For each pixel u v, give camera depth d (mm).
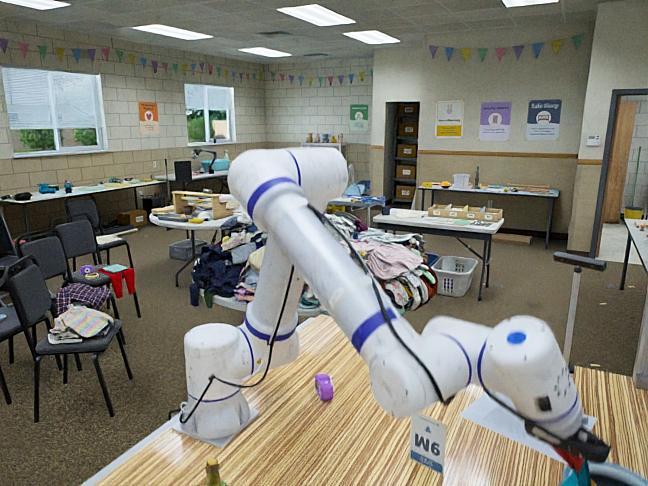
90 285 3871
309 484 1212
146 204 8361
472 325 847
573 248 6106
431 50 7308
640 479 976
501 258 6116
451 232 4631
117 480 1226
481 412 1509
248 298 2594
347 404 1553
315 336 2044
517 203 7241
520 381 706
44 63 6709
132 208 8339
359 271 869
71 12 5839
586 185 5887
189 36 7480
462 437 1391
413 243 3167
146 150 8469
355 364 1808
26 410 2918
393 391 729
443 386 740
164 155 8852
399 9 5710
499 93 7030
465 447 1348
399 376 713
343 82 10449
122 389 3144
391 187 10129
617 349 3683
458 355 771
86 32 7145
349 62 10289
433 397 731
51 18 6179
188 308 4501
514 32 6771
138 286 5102
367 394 1610
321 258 882
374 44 8328
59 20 6304
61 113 7053
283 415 1496
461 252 6397
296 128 11232
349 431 1418
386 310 804
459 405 1547
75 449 2570
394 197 10205
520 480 1224
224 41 7990
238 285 2689
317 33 7276
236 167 1051
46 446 2594
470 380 784
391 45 8443
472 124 7297
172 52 8748
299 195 1018
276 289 1306
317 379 1597
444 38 7218
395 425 1446
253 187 1008
